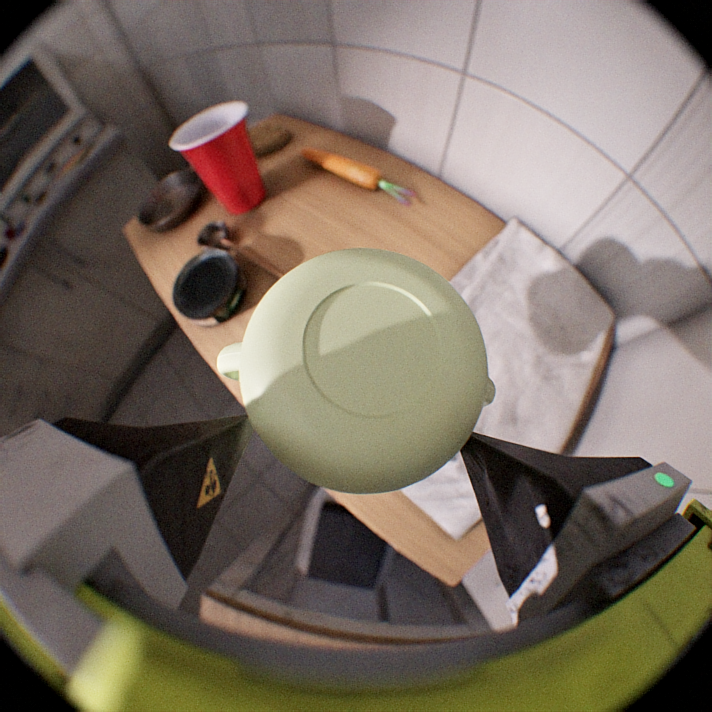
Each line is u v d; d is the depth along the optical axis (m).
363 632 0.183
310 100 0.336
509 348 0.240
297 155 0.347
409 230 0.295
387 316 0.070
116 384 1.062
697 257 0.099
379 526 0.213
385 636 0.177
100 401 0.943
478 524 0.206
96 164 0.387
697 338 0.116
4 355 0.387
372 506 0.219
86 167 0.367
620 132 0.100
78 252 0.524
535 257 0.264
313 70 0.269
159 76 0.475
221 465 0.066
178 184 0.341
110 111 0.520
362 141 0.360
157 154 0.877
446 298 0.072
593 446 0.212
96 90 0.389
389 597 0.824
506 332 0.246
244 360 0.070
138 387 1.131
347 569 0.675
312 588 0.851
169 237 0.319
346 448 0.059
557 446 0.203
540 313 0.247
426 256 0.284
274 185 0.329
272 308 0.070
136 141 0.736
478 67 0.150
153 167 0.913
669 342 0.162
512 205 0.273
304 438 0.060
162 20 0.207
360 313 0.070
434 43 0.150
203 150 0.199
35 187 0.338
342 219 0.303
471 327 0.071
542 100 0.137
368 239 0.293
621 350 0.255
